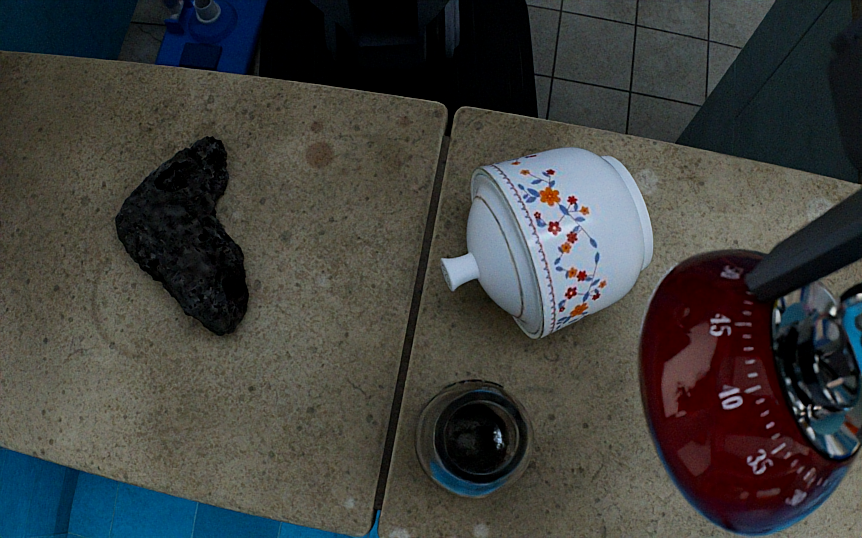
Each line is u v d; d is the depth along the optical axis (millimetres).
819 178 523
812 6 757
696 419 192
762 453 187
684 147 531
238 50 1455
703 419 191
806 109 754
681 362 198
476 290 509
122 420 494
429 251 522
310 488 483
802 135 759
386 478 488
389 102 541
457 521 476
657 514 474
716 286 205
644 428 486
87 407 497
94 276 517
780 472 188
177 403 496
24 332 509
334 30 1137
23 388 500
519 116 538
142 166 535
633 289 507
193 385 499
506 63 1289
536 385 495
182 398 497
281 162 533
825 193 520
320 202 526
